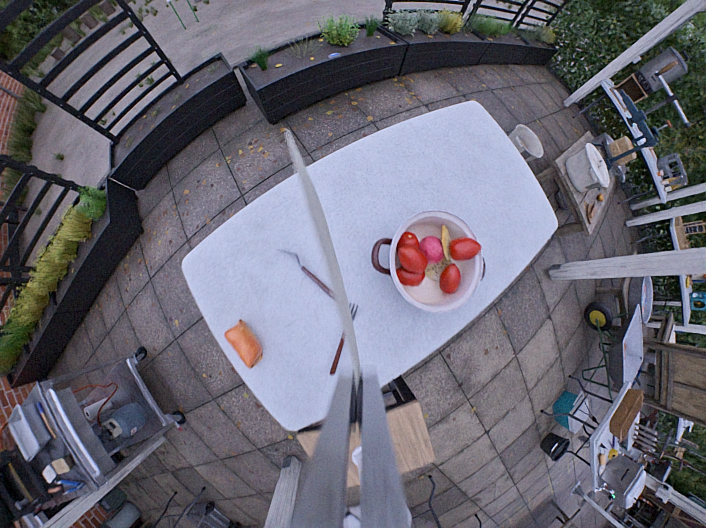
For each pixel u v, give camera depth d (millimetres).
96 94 488
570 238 1495
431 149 622
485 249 613
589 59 1136
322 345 562
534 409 1358
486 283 606
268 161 1328
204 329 1224
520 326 1385
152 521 860
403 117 1423
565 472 1348
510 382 1353
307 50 1024
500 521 1231
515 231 628
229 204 1292
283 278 566
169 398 1141
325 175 592
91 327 1074
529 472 1311
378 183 601
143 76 654
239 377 1222
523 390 1358
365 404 78
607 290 1312
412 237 526
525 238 630
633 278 1083
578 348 1438
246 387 1220
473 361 1340
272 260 567
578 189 998
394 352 574
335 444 56
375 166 604
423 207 606
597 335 1480
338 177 594
